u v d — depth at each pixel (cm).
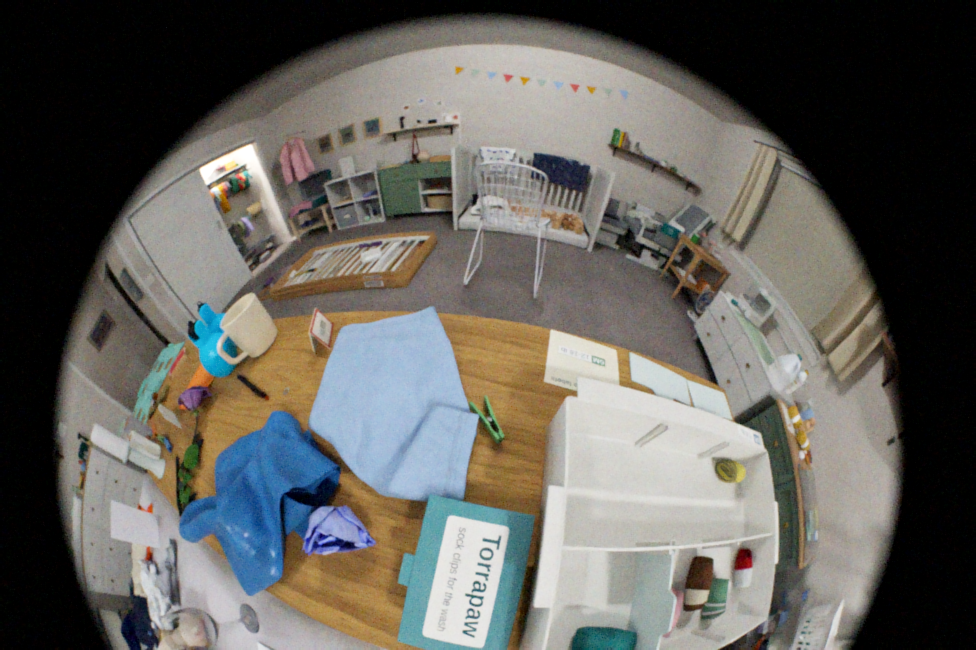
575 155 125.8
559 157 127.9
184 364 32.6
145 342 96.2
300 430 24.7
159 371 33.4
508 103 76.2
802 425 52.0
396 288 146.2
